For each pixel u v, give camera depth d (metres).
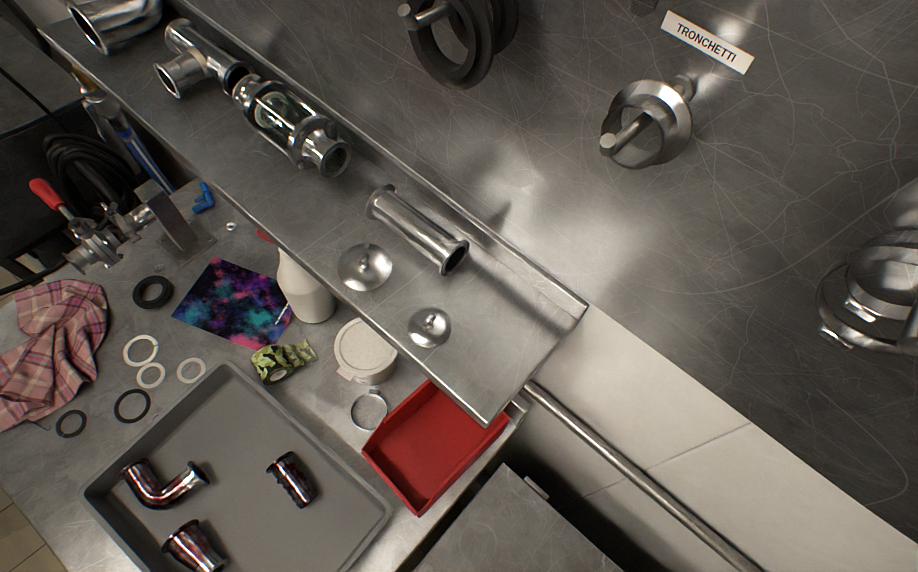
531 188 0.474
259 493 0.863
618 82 0.339
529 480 0.905
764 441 0.521
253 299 1.025
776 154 0.299
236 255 1.069
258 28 0.630
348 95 0.591
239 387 0.941
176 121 0.700
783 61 0.263
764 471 0.557
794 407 0.432
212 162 0.671
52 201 0.872
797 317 0.367
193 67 0.698
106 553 0.814
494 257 0.628
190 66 0.696
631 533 1.025
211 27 0.744
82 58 0.745
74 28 0.771
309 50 0.582
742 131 0.303
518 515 0.878
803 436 0.449
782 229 0.329
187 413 0.903
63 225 1.470
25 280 1.196
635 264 0.448
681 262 0.409
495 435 0.845
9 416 0.893
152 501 0.815
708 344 0.454
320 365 0.971
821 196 0.297
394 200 0.608
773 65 0.267
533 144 0.433
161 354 0.966
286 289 0.894
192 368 0.957
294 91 0.699
